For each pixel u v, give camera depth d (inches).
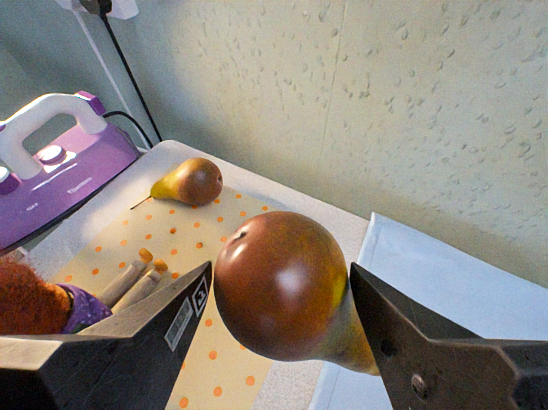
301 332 3.75
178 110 21.01
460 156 12.23
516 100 9.45
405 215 17.08
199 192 13.37
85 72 23.85
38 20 21.22
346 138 14.85
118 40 18.16
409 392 2.91
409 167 14.16
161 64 17.86
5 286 6.59
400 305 3.26
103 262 12.90
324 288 3.93
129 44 17.92
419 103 11.39
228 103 17.51
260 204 15.11
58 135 37.67
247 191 15.72
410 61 10.34
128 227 14.15
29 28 22.93
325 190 19.33
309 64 12.61
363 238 13.77
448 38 9.15
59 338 2.07
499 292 11.84
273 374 10.08
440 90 10.57
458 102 10.55
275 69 13.76
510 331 10.84
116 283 11.38
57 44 22.61
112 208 14.96
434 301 11.69
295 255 3.91
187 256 13.13
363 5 9.71
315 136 15.90
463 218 14.85
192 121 21.19
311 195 20.68
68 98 14.14
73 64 23.85
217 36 13.96
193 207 14.98
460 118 10.97
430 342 2.56
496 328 10.93
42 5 19.39
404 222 17.63
